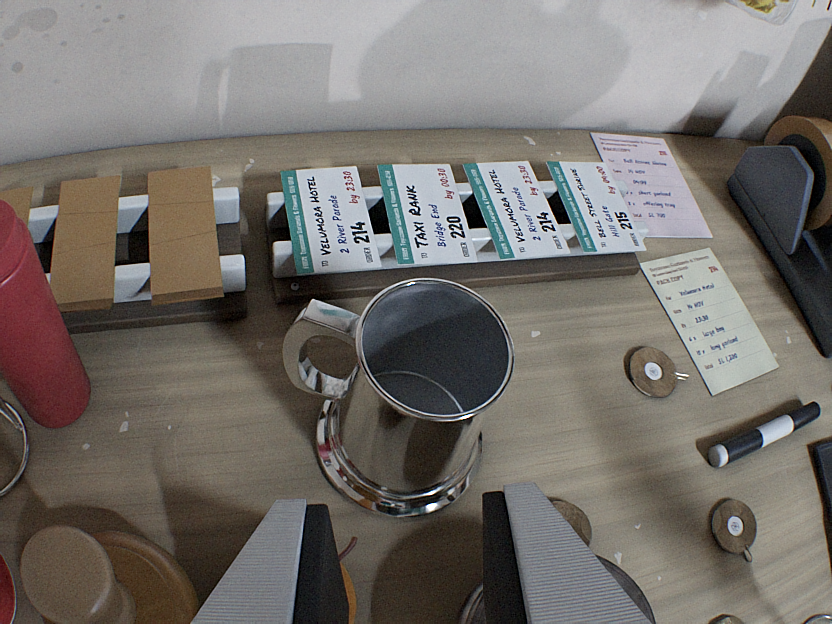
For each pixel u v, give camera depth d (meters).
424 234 0.498
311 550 0.057
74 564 0.245
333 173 0.516
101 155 0.547
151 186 0.483
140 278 0.443
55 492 0.392
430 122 0.624
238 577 0.052
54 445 0.409
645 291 0.564
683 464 0.481
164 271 0.446
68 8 0.424
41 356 0.351
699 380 0.524
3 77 0.451
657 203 0.624
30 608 0.345
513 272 0.534
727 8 0.552
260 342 0.478
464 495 0.443
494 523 0.058
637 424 0.493
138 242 0.491
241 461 0.430
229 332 0.478
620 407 0.499
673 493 0.467
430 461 0.381
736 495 0.473
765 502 0.473
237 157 0.568
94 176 0.533
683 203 0.632
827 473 0.493
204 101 0.544
